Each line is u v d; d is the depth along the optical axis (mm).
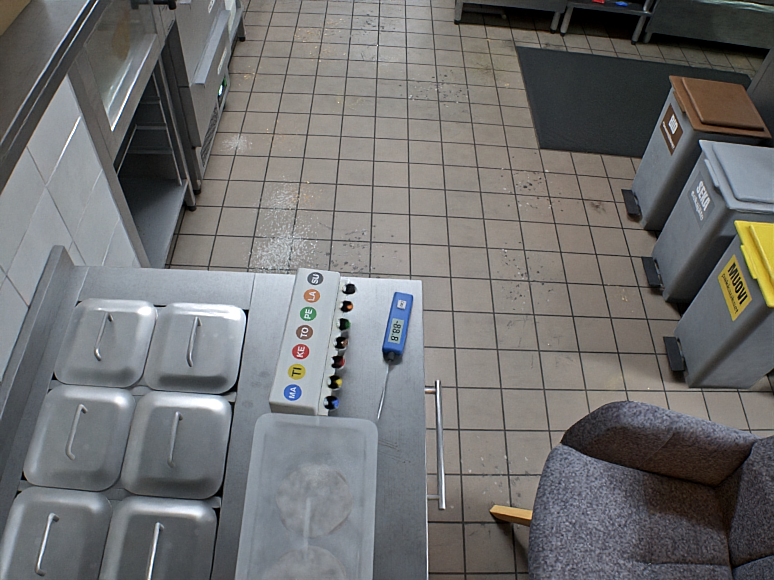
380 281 1157
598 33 3415
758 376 1985
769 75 2121
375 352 1069
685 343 2100
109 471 905
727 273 1832
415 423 997
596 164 2732
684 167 2189
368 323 1102
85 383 989
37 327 998
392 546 880
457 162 2669
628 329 2219
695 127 2025
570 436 1464
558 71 3135
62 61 562
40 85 525
